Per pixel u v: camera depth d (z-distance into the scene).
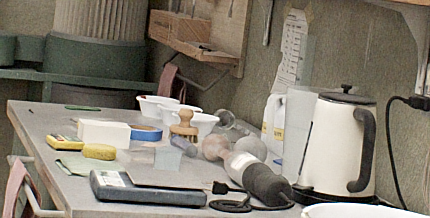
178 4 3.731
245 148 2.311
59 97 4.047
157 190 1.853
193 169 2.245
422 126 2.076
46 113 2.754
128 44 4.057
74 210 1.759
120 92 4.065
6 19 4.326
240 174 2.081
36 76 3.887
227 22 3.329
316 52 2.643
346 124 2.009
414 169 2.089
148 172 1.949
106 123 2.395
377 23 2.322
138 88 4.015
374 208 1.755
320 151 2.021
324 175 2.010
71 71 3.995
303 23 2.746
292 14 2.830
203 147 2.349
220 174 2.229
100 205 1.808
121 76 4.036
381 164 2.230
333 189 2.003
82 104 4.019
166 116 2.810
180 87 3.622
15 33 4.211
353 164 2.008
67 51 4.000
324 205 1.715
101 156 2.193
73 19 4.017
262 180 1.979
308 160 2.040
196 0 3.709
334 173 2.005
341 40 2.501
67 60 4.000
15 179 2.060
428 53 2.085
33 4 4.355
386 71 2.255
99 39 3.997
